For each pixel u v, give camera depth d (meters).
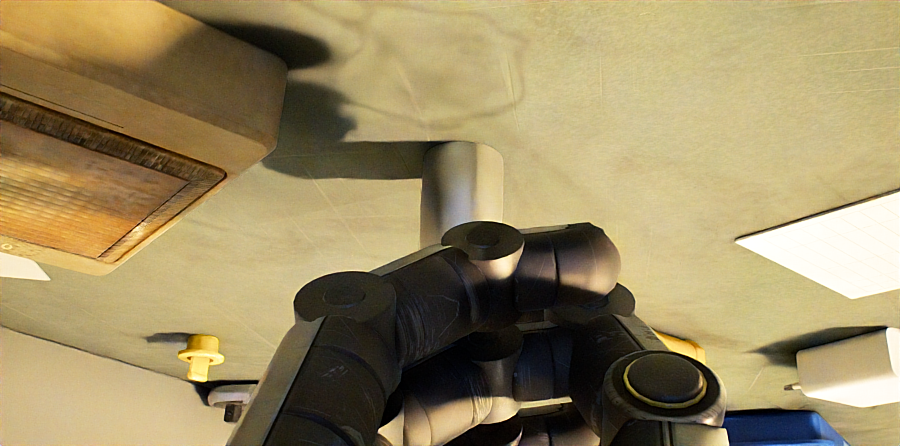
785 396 0.639
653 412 0.190
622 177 0.319
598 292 0.211
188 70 0.234
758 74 0.253
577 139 0.294
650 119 0.280
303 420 0.149
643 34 0.238
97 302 0.499
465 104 0.277
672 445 0.179
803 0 0.221
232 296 0.476
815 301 0.438
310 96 0.276
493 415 0.224
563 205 0.345
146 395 0.649
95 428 0.605
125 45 0.224
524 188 0.332
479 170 0.295
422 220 0.296
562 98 0.270
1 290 0.487
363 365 0.170
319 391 0.157
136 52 0.225
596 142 0.296
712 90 0.262
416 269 0.196
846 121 0.275
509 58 0.252
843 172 0.307
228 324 0.529
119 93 0.223
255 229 0.384
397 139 0.300
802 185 0.318
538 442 0.235
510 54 0.250
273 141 0.248
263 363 0.620
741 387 0.619
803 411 0.677
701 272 0.407
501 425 0.238
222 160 0.256
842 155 0.296
